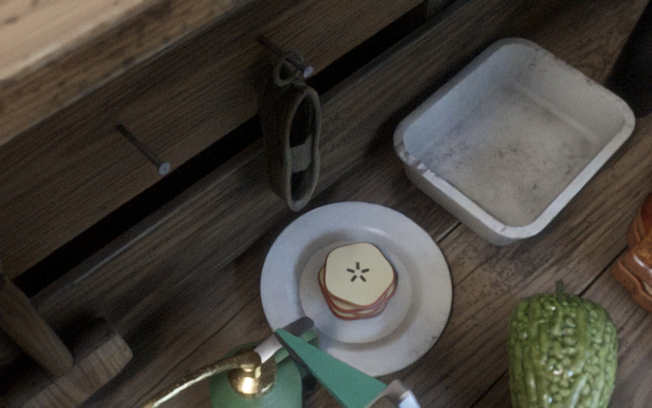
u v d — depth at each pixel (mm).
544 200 770
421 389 661
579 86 797
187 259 652
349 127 712
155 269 622
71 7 184
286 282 698
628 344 689
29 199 448
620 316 705
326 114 658
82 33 180
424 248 720
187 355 672
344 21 574
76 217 494
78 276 548
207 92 506
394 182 782
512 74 850
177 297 689
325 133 682
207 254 674
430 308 686
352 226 734
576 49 896
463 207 701
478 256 737
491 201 767
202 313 694
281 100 513
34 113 185
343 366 343
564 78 805
